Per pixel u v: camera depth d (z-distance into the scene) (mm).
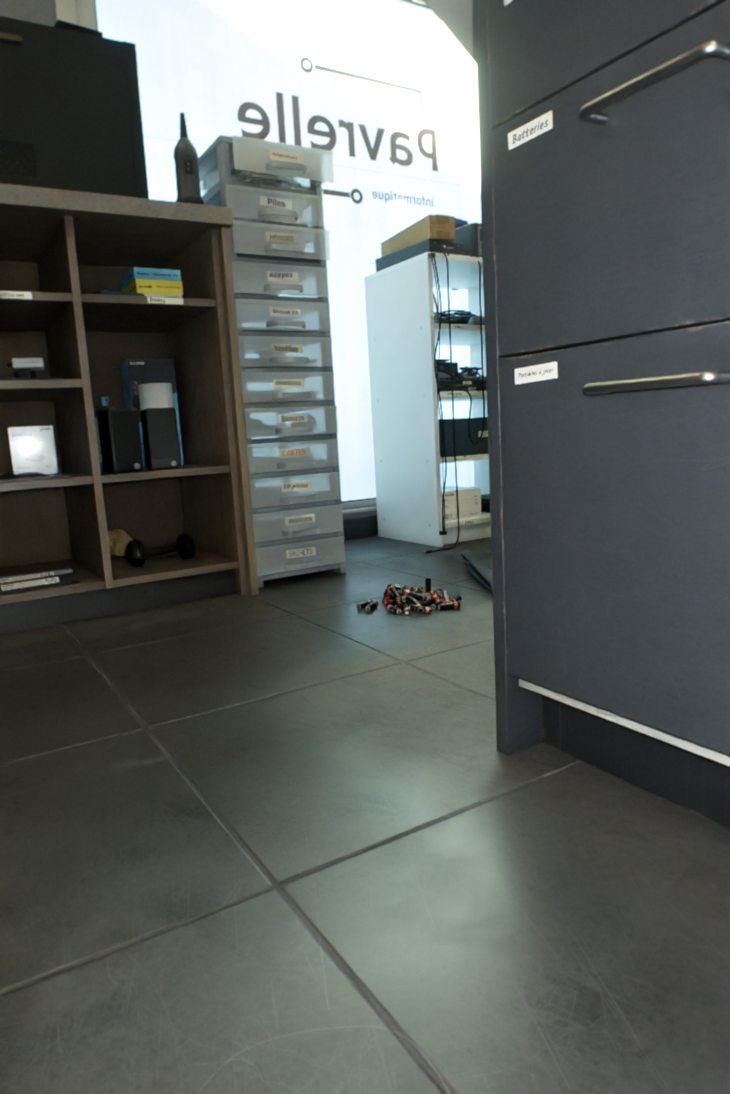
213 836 738
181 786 850
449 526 2463
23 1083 455
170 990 530
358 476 2774
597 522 711
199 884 658
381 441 2663
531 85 704
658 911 586
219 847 717
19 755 959
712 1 541
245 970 547
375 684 1158
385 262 2509
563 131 679
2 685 1253
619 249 645
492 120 756
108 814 793
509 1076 443
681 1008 486
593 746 836
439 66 2757
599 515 707
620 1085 432
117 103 1628
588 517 720
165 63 2231
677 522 633
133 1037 488
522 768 847
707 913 579
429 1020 490
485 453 2563
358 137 2611
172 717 1066
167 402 1936
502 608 852
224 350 1772
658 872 637
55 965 562
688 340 600
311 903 623
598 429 694
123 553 2044
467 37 838
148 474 1716
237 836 736
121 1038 488
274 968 548
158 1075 457
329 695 1121
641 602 678
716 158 557
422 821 745
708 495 604
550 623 786
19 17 1978
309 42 2471
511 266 763
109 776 885
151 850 718
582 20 643
